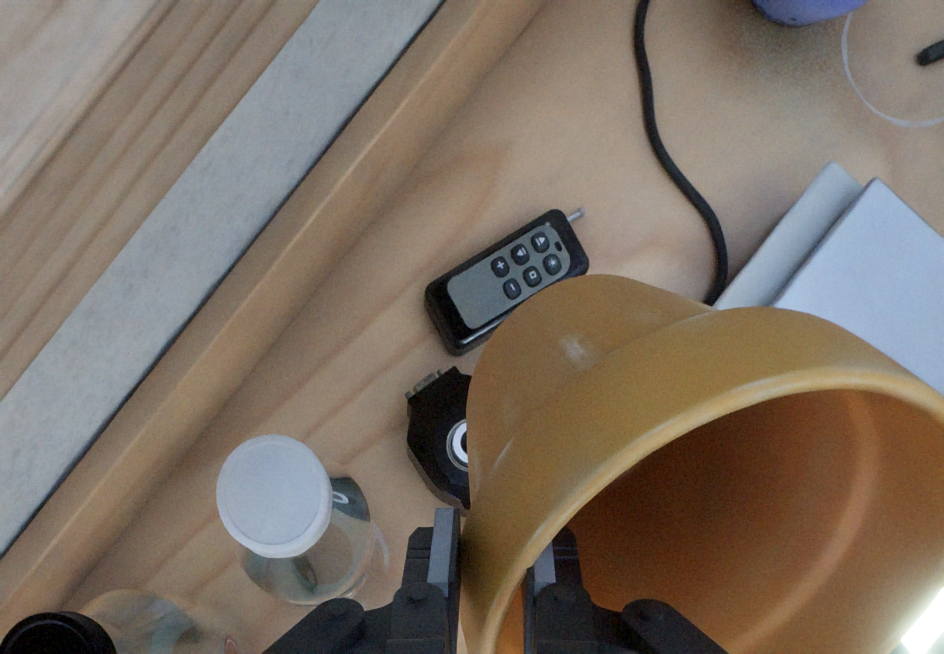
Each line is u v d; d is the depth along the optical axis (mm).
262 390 483
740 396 158
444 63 421
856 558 240
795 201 488
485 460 231
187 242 370
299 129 386
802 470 248
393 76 413
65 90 67
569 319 230
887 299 430
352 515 344
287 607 486
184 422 449
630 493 312
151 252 351
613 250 487
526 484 183
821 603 252
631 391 171
